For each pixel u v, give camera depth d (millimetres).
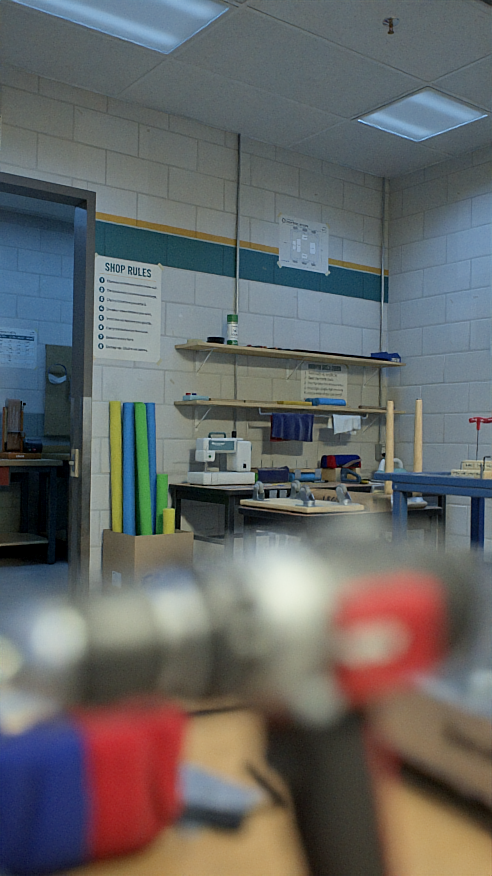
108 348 4404
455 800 583
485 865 493
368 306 5607
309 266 5274
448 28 3623
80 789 464
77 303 4396
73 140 4278
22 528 6671
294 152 5196
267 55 3913
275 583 261
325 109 4541
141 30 3685
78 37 3762
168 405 4641
